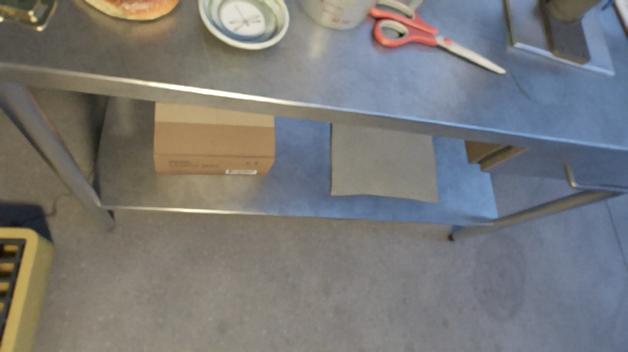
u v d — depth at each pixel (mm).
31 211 1094
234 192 1043
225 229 1243
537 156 630
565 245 1664
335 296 1276
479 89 529
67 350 1009
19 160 1131
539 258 1595
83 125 1221
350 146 1206
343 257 1333
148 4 389
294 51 454
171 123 922
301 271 1271
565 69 606
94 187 941
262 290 1212
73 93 1246
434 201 1229
